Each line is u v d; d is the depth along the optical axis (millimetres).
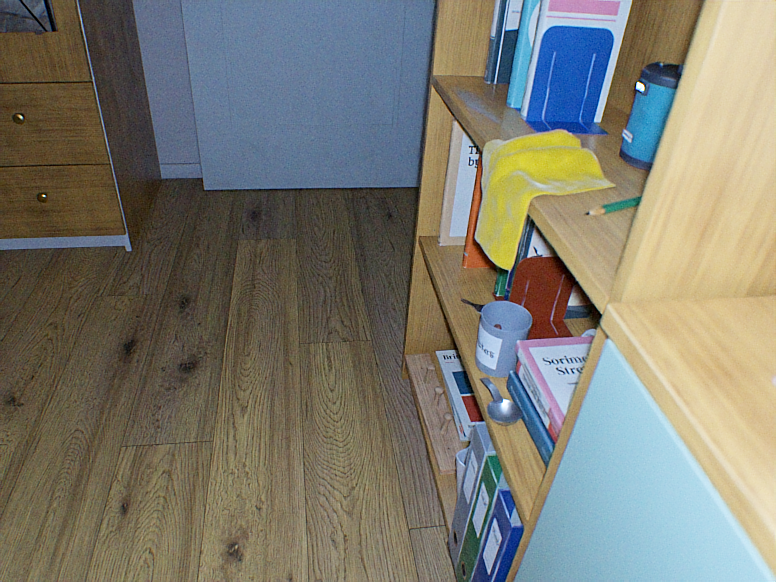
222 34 1930
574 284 947
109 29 1681
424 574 1031
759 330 402
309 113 2137
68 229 1769
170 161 2310
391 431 1307
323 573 1021
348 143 2230
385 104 2160
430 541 1086
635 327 397
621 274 440
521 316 857
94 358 1443
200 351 1491
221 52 1963
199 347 1503
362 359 1503
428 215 1179
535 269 911
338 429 1303
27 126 1567
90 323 1555
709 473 315
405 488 1182
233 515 1106
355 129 2201
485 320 818
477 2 948
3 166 1628
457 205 1125
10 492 1108
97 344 1487
